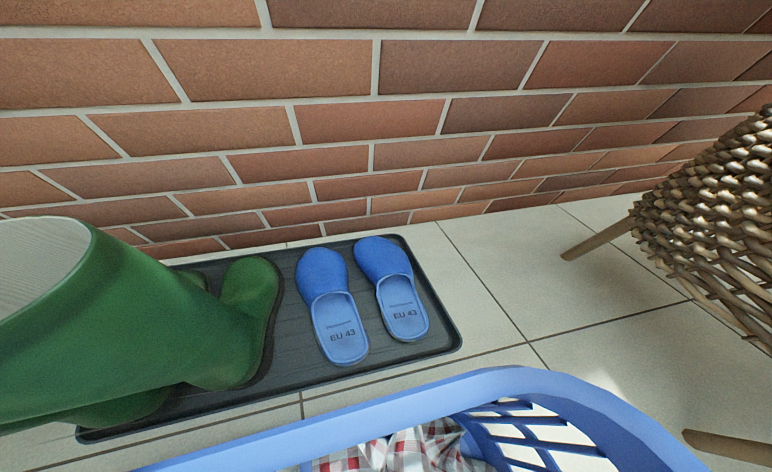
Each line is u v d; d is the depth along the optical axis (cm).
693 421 34.5
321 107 30.7
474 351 40.7
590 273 53.3
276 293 44.7
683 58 36.1
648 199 39.0
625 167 62.0
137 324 14.3
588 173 60.0
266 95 28.0
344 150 37.4
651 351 41.5
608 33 30.8
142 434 32.0
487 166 48.6
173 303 17.4
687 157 63.7
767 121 25.8
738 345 42.6
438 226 63.4
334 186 44.0
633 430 14.6
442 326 43.4
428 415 14.8
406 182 47.5
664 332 44.0
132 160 31.9
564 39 30.2
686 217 30.5
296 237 56.4
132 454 30.6
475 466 29.7
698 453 32.0
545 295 49.0
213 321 23.0
